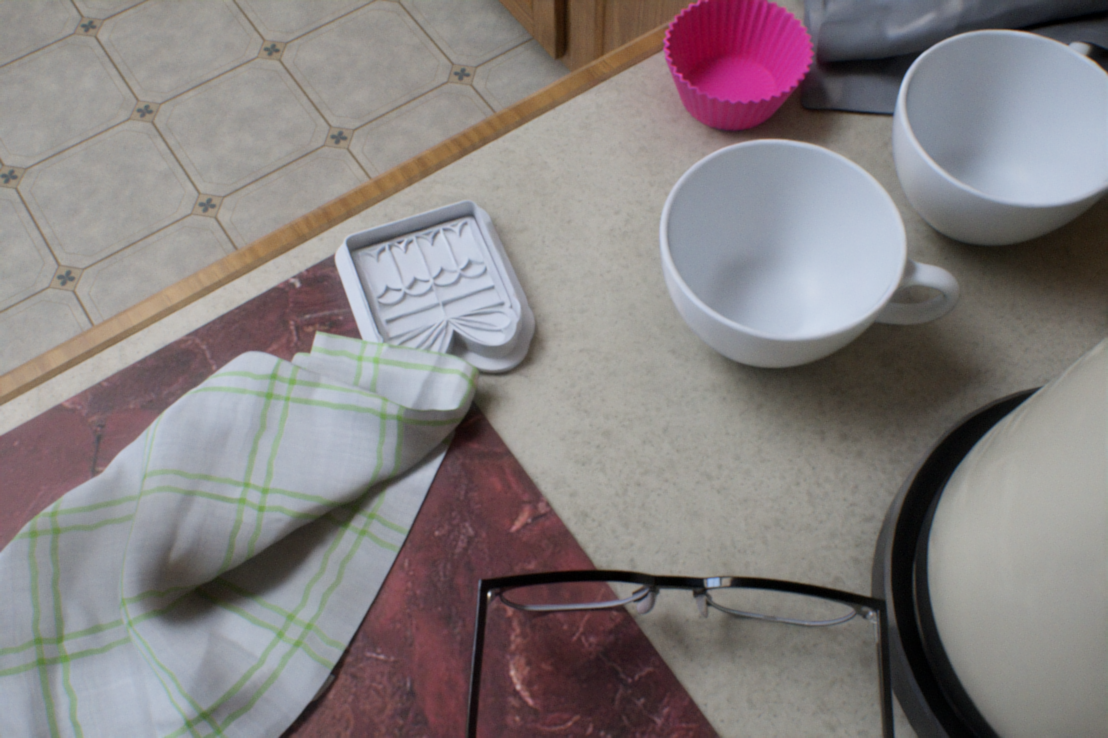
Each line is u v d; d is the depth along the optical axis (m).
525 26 1.618
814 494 0.430
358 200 0.503
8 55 1.788
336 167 1.665
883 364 0.458
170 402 0.453
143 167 1.672
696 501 0.430
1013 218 0.429
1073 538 0.290
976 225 0.442
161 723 0.388
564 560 0.418
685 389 0.454
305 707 0.393
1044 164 0.485
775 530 0.424
